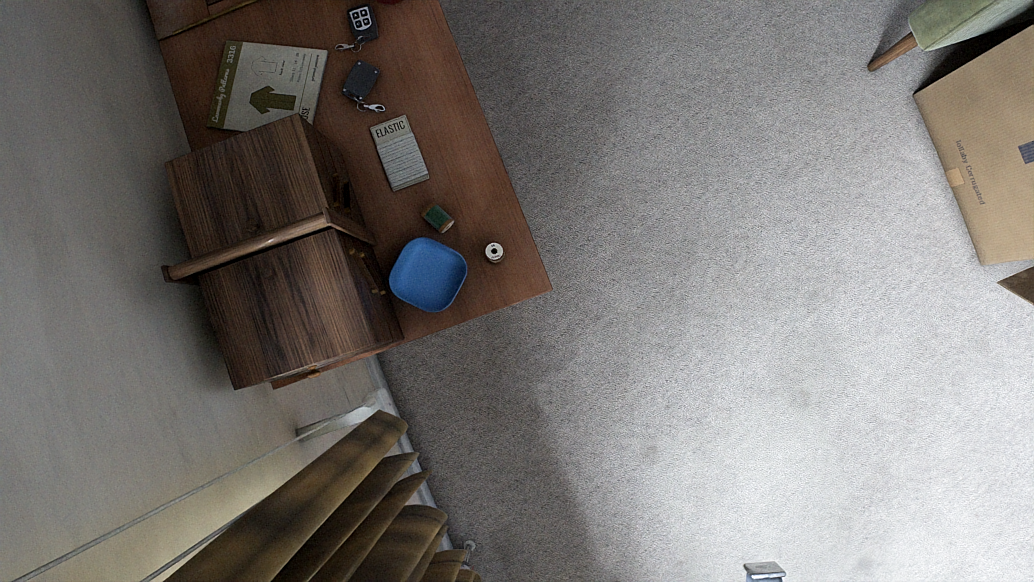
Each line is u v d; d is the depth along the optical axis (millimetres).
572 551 1758
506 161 1795
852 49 1805
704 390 1772
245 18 1040
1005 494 1758
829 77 1802
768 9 1809
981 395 1769
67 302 632
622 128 1798
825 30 1807
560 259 1786
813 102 1799
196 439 782
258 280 830
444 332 1780
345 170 1015
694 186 1792
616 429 1769
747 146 1795
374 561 757
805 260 1784
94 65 844
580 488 1764
